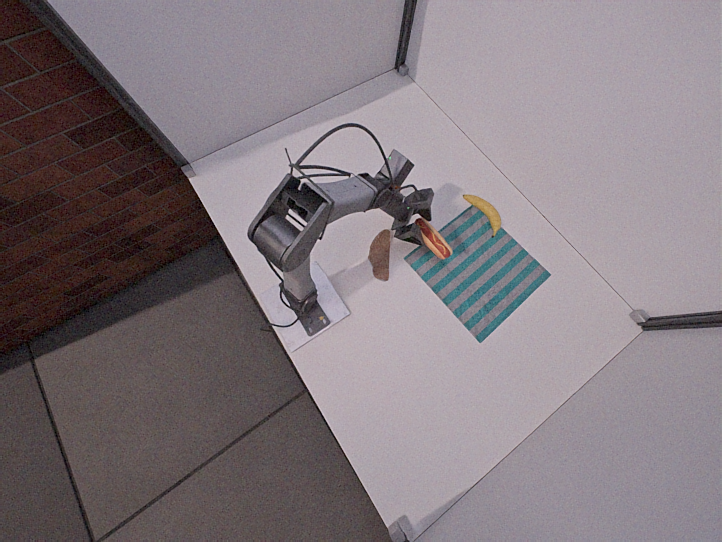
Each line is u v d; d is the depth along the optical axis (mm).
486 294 767
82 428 1362
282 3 653
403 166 539
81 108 808
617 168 620
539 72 649
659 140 536
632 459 457
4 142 770
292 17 690
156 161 1076
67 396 1403
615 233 699
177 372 1457
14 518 1243
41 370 1436
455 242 813
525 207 861
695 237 569
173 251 1572
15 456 1316
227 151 885
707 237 553
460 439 653
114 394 1414
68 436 1349
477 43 737
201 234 1595
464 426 662
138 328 1519
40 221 1003
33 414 1373
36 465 1307
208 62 667
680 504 365
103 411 1388
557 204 792
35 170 867
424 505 610
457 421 665
